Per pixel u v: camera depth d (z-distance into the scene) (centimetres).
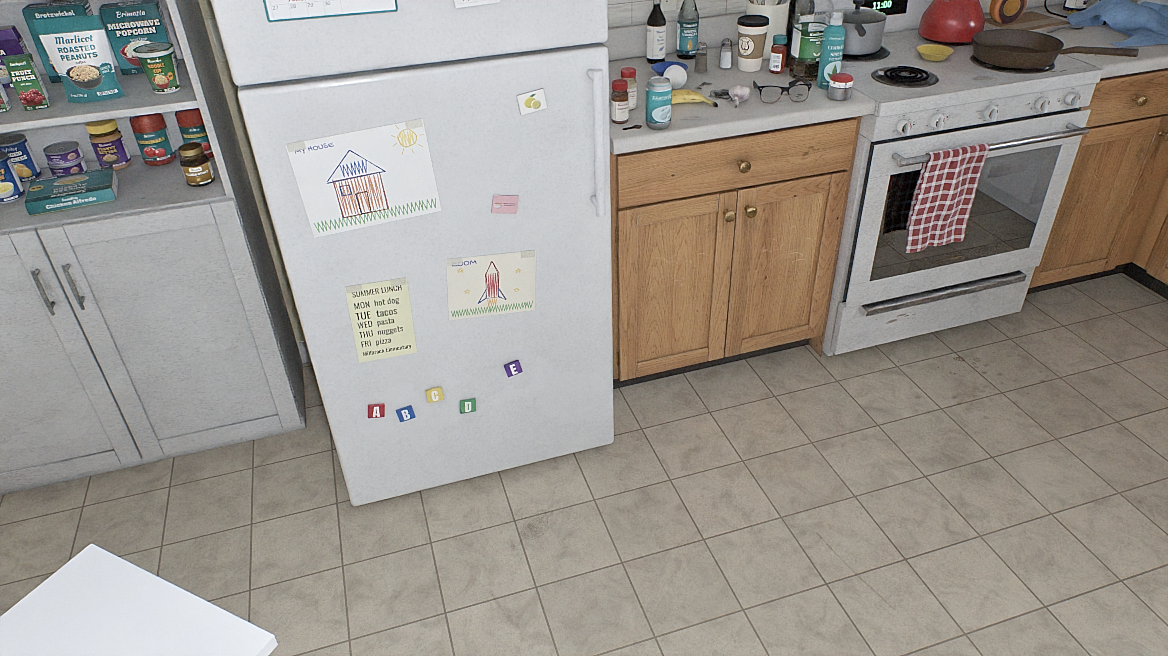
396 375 203.3
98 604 130.7
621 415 257.0
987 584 201.8
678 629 193.7
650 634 192.8
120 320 214.2
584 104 180.1
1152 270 295.1
